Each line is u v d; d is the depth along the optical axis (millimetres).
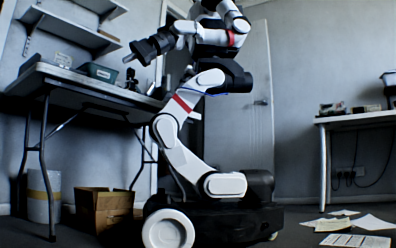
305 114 2525
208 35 1031
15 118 1320
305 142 2479
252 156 2653
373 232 1027
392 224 1128
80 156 1707
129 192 1318
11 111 1300
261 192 1215
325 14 2519
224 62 1314
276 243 1083
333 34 2445
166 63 3764
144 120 1902
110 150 1937
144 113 1666
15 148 1302
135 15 2266
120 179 1985
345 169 2176
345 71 2329
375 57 2148
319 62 2508
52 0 1550
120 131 2039
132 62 2207
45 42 1517
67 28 1507
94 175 1787
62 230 1103
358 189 2072
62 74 997
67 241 943
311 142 2442
